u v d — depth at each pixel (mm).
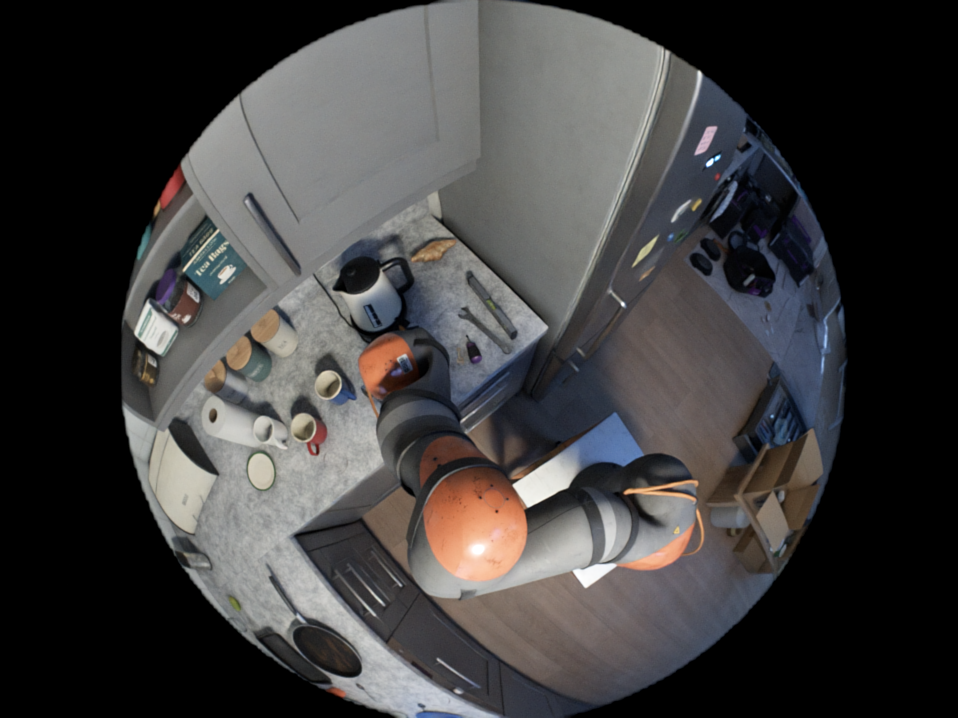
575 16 237
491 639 1484
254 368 938
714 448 1807
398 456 470
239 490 895
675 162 395
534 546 452
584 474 948
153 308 450
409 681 695
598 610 1526
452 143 601
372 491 1300
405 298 1101
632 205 526
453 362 1033
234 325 579
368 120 440
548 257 870
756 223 2136
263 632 698
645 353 2006
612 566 885
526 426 1879
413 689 679
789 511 1081
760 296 2079
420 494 404
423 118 509
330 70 299
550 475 983
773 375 1922
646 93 322
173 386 522
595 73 356
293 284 633
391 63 357
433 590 387
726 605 1399
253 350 918
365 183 548
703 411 1884
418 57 373
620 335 2042
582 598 1559
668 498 542
